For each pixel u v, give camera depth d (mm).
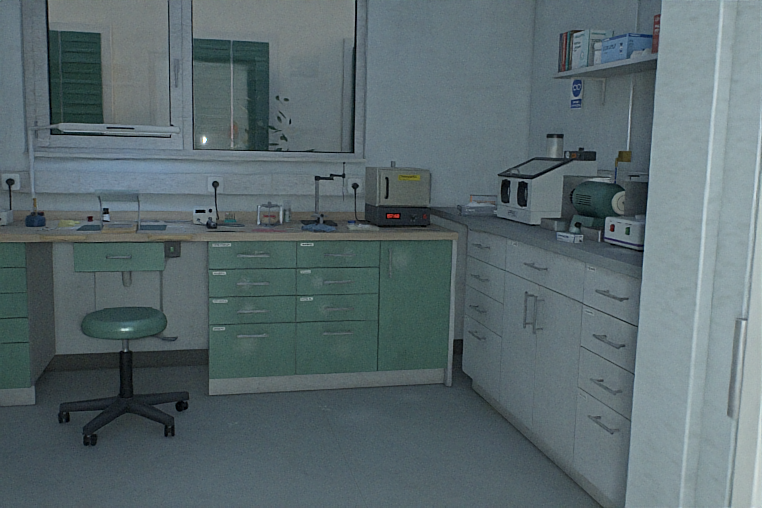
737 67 672
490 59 4346
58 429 3207
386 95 4233
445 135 4346
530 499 2667
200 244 4108
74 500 2579
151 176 3955
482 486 2761
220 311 3582
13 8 3738
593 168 3411
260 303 3622
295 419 3391
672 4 739
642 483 796
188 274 4115
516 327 3189
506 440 3204
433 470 2888
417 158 4326
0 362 3384
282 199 4178
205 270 4133
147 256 3467
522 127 4449
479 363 3621
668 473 752
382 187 3885
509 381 3266
